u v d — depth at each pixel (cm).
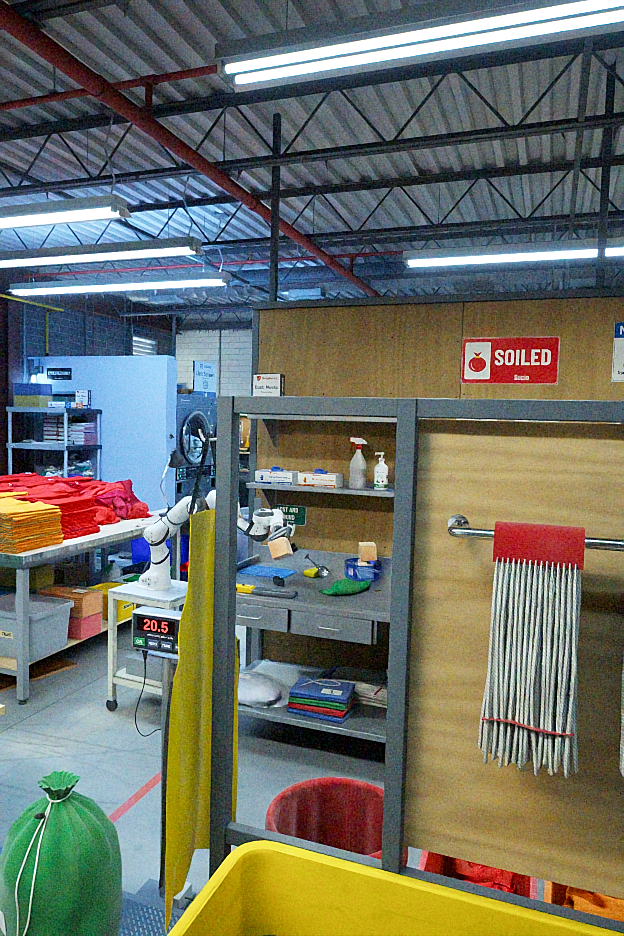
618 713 127.7
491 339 351.3
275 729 366.8
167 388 785.3
